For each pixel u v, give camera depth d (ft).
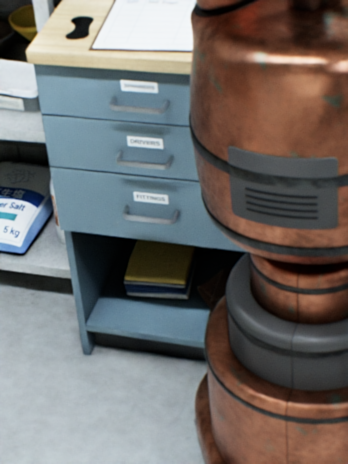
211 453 7.740
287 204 6.014
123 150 8.359
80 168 8.591
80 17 8.269
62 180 8.718
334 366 6.828
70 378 9.661
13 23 9.920
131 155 8.361
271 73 5.686
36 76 8.234
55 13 8.403
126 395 9.431
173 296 9.707
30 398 9.550
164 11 8.183
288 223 6.094
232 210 6.246
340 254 6.201
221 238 8.529
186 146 8.151
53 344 9.997
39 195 10.559
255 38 5.782
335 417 6.865
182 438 9.008
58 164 8.640
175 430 9.079
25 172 10.850
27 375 9.756
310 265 6.712
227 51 5.820
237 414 7.200
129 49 7.856
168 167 8.185
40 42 8.112
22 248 10.240
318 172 5.848
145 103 8.055
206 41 5.958
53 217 10.676
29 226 10.339
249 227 6.253
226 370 7.161
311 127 5.728
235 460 7.493
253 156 5.928
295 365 6.866
